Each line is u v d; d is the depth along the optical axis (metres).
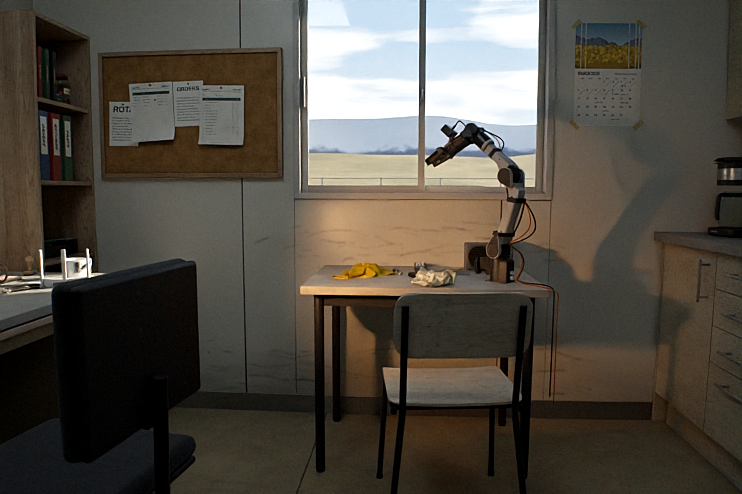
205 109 2.557
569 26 2.435
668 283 2.428
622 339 2.559
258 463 2.174
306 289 1.992
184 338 1.245
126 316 1.038
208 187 2.620
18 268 2.277
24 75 2.192
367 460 2.206
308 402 2.689
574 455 2.239
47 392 1.817
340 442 2.367
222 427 2.508
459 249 2.569
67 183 2.444
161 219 2.651
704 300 2.120
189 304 1.264
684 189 2.472
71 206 2.651
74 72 2.583
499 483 2.025
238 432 2.457
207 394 2.720
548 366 2.595
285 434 2.442
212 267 2.658
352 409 2.677
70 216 2.657
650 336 2.549
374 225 2.585
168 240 2.659
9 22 2.174
